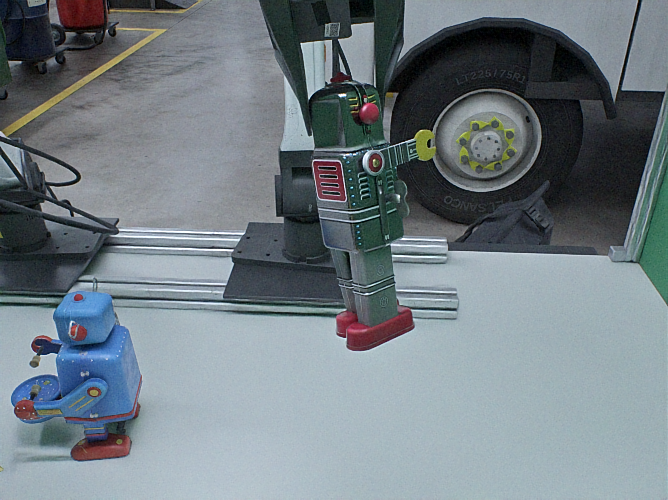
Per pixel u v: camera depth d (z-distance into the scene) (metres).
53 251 0.874
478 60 2.350
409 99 2.451
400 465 0.621
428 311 0.820
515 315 0.834
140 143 3.499
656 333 0.803
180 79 4.583
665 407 0.691
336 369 0.740
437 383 0.721
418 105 2.453
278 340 0.785
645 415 0.681
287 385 0.717
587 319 0.827
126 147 3.447
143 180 3.081
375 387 0.715
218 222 2.717
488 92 2.470
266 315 0.830
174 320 0.819
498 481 0.605
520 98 2.421
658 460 0.629
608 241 2.601
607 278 0.912
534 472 0.615
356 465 0.621
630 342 0.787
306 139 0.768
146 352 0.764
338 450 0.637
